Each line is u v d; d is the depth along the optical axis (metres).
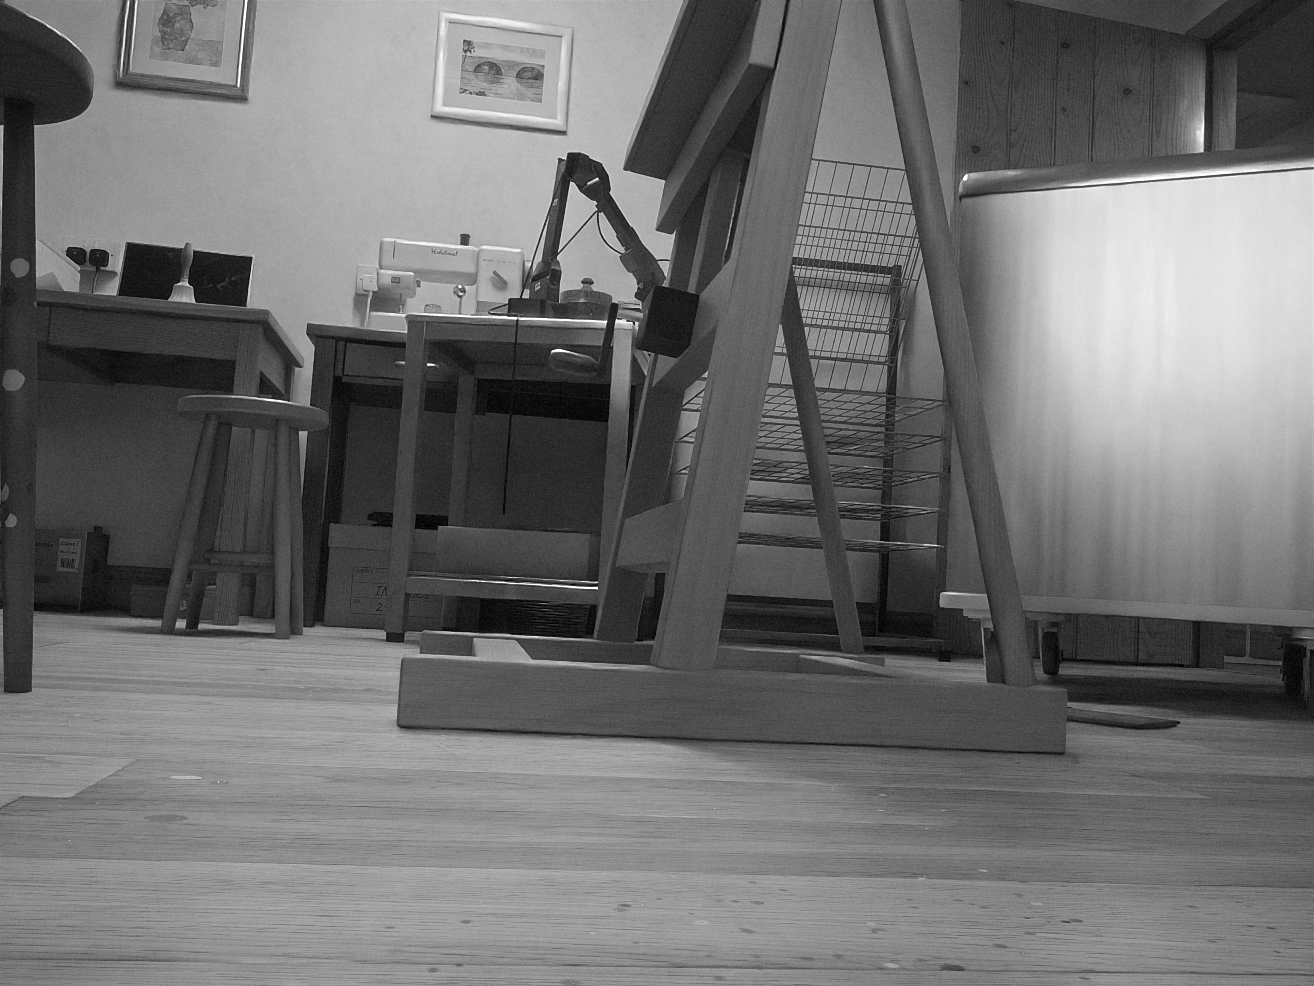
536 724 1.142
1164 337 1.982
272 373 3.171
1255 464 1.908
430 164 3.601
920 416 3.783
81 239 3.399
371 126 3.582
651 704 1.160
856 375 3.760
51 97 1.205
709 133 1.411
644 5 3.738
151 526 3.406
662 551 1.320
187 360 3.379
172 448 3.430
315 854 0.603
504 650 1.409
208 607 3.039
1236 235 1.952
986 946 0.509
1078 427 2.023
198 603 2.576
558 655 1.686
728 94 1.307
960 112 3.643
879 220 3.808
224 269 3.235
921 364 3.796
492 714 1.136
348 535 3.073
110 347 2.829
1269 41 4.587
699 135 1.494
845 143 3.809
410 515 2.545
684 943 0.487
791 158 1.224
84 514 3.381
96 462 3.396
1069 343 2.043
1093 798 0.941
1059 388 2.042
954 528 2.092
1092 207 2.049
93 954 0.431
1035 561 2.031
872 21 3.852
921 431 3.780
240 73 3.516
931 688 1.204
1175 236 1.990
